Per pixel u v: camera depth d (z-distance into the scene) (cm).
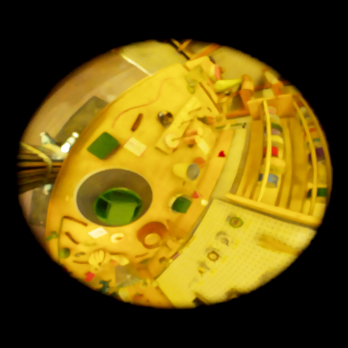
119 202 21.2
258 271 15.4
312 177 14.3
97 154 22.9
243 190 40.5
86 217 22.0
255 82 52.0
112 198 22.0
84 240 23.8
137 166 34.9
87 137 21.9
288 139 30.2
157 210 45.2
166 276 35.7
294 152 26.8
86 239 24.4
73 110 56.6
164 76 30.0
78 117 62.7
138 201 30.1
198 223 49.7
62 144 60.1
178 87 36.5
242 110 57.0
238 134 58.7
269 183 24.9
